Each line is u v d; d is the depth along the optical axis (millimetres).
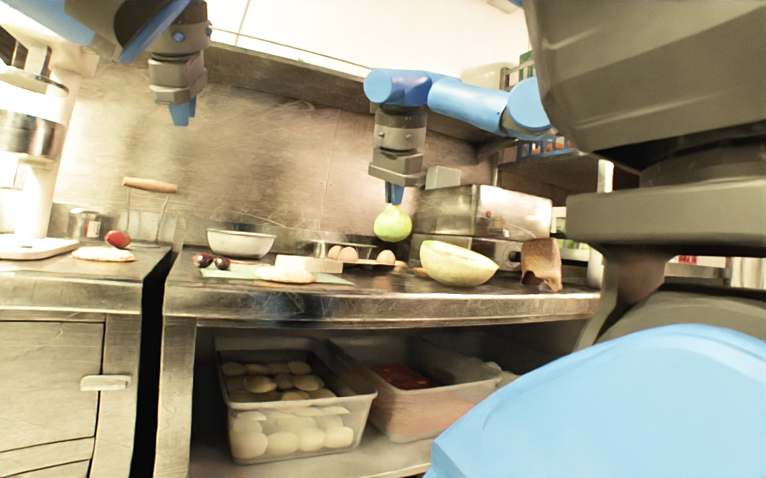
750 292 138
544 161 1247
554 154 1282
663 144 165
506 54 1527
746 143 137
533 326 1100
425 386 910
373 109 667
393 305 542
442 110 564
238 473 521
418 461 617
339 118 1187
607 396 128
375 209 1248
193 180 993
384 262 886
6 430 350
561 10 151
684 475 101
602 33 137
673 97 125
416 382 927
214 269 564
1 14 435
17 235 530
